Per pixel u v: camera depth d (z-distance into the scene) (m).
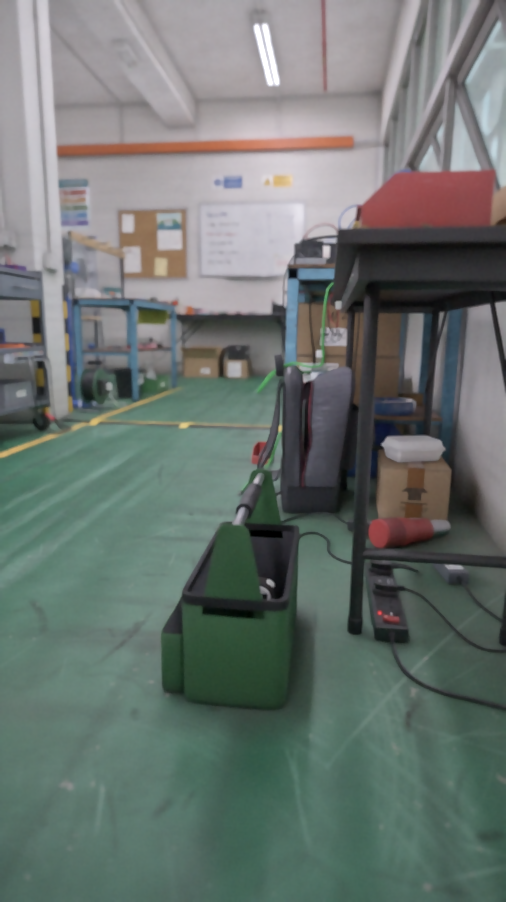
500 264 0.745
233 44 5.354
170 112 6.291
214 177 6.801
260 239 6.863
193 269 7.055
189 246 7.006
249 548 0.809
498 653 1.023
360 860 0.621
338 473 1.754
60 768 0.745
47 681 0.927
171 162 6.836
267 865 0.613
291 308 2.061
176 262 7.054
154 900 0.575
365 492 1.023
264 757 0.767
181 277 7.083
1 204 3.152
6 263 2.959
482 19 2.251
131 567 1.373
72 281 4.025
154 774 0.736
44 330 3.104
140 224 7.021
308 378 2.255
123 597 1.219
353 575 1.060
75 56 5.586
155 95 5.841
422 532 1.524
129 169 6.919
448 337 2.010
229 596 0.828
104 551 1.470
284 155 6.649
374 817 0.675
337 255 0.840
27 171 3.115
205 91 6.410
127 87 6.331
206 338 7.206
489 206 0.729
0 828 0.656
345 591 1.259
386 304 1.911
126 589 1.257
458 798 0.704
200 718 0.843
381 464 1.733
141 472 2.285
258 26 4.930
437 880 0.599
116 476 2.218
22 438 2.960
